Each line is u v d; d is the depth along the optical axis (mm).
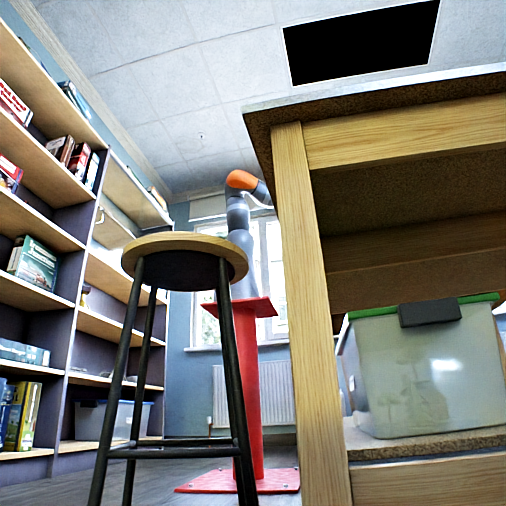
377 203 1047
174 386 3073
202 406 2936
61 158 1844
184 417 2923
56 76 2269
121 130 3036
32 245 1657
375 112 707
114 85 2612
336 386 479
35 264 1663
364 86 665
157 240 694
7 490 1108
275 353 3016
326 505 411
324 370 493
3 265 1673
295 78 2683
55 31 2150
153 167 3577
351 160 663
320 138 706
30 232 1689
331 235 1223
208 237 717
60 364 1601
